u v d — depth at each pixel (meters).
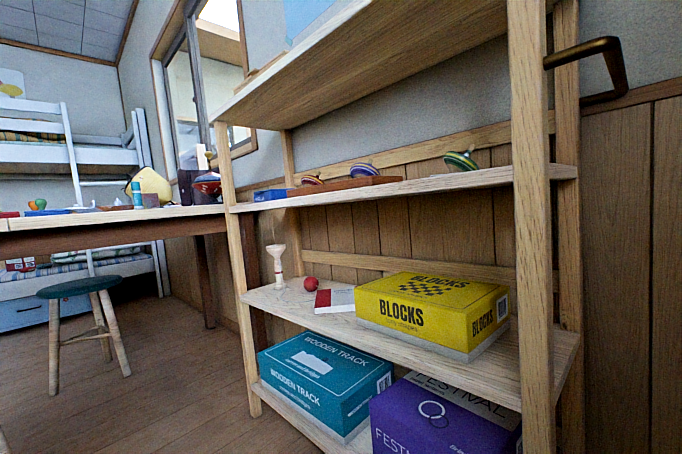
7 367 1.576
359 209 0.897
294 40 1.021
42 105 2.199
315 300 0.781
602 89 0.478
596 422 0.538
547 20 0.517
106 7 2.439
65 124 2.257
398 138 0.768
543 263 0.330
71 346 1.779
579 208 0.495
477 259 0.656
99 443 0.957
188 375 1.323
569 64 0.479
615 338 0.503
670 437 0.470
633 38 0.446
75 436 1.000
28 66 2.825
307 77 0.673
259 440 0.906
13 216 0.827
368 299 0.599
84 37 2.794
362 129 0.852
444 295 0.530
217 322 1.951
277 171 1.206
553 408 0.357
